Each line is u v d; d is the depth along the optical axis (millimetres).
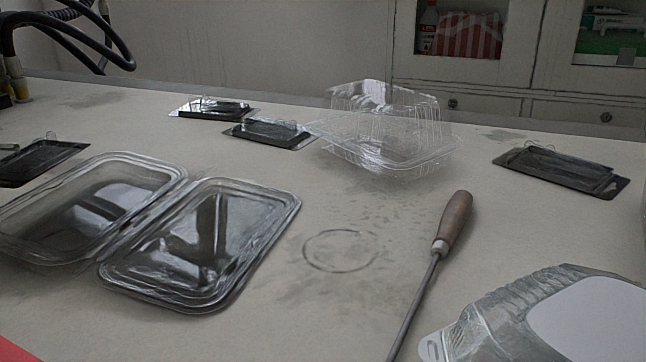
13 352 243
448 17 1454
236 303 387
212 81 2226
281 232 481
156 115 814
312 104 851
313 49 1974
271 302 388
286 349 343
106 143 703
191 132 738
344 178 586
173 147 685
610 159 622
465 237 467
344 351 340
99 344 350
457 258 436
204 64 2202
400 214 508
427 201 532
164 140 710
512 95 1379
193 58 2210
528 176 582
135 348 346
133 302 391
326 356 337
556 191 547
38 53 2424
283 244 461
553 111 1358
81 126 771
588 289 265
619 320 239
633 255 436
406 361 331
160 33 2218
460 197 490
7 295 401
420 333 354
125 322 370
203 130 745
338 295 394
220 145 689
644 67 1278
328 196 546
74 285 412
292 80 2071
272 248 456
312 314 375
